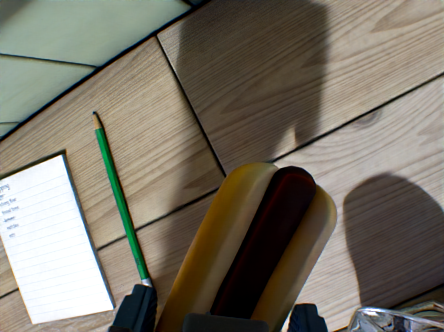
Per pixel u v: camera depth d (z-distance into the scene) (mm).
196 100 410
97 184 443
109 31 362
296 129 391
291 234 246
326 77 380
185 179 420
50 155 454
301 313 240
